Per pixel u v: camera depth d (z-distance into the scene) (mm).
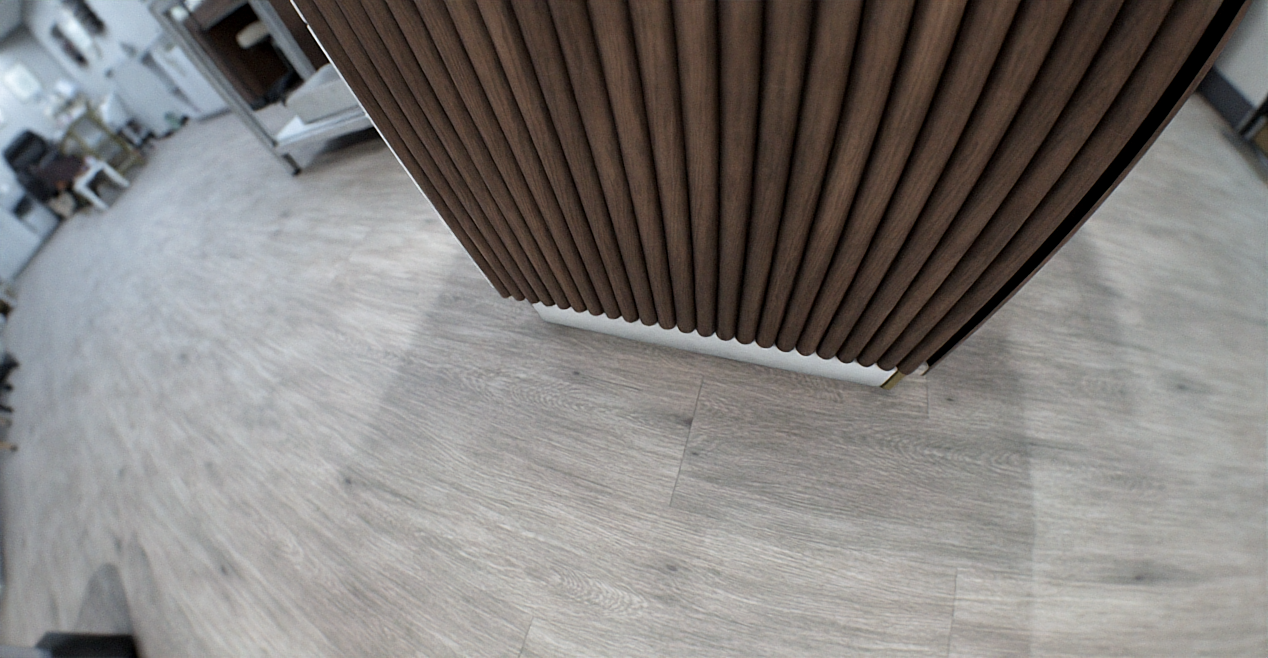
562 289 507
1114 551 305
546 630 405
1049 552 334
